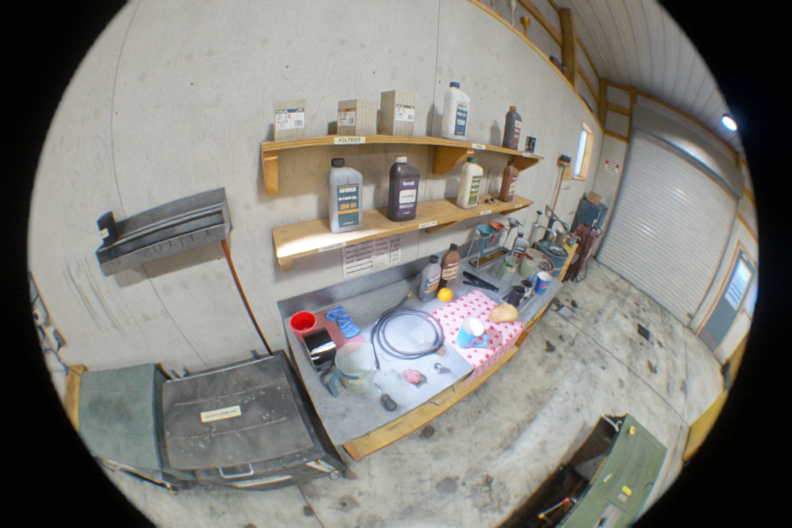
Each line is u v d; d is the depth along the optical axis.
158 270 0.512
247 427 0.468
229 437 0.416
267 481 0.518
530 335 1.943
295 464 0.499
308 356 0.772
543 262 1.632
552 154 1.595
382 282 1.147
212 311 0.708
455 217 0.899
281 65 0.475
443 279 1.134
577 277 2.843
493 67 0.856
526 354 1.746
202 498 0.368
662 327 1.621
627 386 1.134
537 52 0.938
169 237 0.500
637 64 0.935
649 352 1.365
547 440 0.993
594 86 2.090
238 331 0.815
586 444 0.832
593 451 0.744
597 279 2.798
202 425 0.409
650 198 2.097
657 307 2.020
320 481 0.825
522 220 1.748
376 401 0.643
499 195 1.167
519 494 0.671
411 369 0.730
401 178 0.726
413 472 0.938
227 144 0.513
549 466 0.795
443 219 0.865
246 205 0.638
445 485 0.841
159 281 0.526
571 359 1.616
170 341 0.617
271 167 0.503
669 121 1.105
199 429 0.391
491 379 1.556
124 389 0.317
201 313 0.679
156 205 0.439
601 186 3.006
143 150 0.336
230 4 0.242
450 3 0.561
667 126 1.190
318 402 0.616
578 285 2.663
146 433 0.241
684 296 1.516
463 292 1.157
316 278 0.927
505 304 0.974
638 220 2.415
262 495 0.618
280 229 0.718
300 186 0.716
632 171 2.305
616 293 2.458
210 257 0.630
